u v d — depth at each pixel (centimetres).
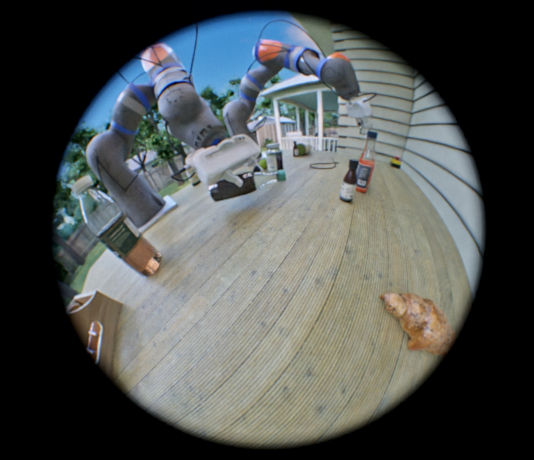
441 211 20.6
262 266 18.5
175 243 26.0
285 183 40.1
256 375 7.7
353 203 26.7
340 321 10.7
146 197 35.6
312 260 17.8
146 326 11.1
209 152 20.9
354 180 22.7
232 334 11.5
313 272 16.3
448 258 8.6
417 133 32.5
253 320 12.7
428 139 23.0
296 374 7.4
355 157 66.3
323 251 18.6
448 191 15.9
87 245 216.1
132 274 19.7
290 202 30.6
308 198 30.9
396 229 18.1
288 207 29.0
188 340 10.6
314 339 10.0
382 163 56.1
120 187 24.8
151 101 18.3
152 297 15.4
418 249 13.3
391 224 19.3
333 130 810.4
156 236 30.4
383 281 12.3
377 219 21.3
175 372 6.9
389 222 19.9
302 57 17.4
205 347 10.1
